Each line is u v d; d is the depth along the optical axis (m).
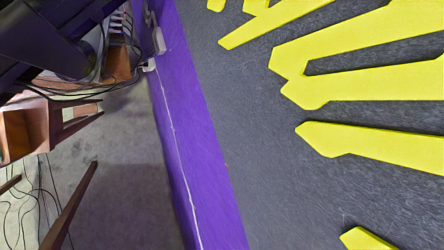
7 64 0.156
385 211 0.079
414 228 0.071
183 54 0.361
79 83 0.342
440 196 0.063
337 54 0.088
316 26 0.095
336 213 0.102
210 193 0.351
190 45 0.277
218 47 0.198
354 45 0.078
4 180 0.951
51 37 0.150
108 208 0.901
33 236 0.872
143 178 0.938
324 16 0.090
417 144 0.064
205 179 0.366
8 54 0.126
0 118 0.280
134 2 1.035
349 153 0.090
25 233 0.877
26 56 0.143
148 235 0.863
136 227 0.874
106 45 0.335
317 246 0.118
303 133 0.111
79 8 0.174
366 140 0.080
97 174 0.949
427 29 0.057
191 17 0.254
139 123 1.022
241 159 0.193
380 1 0.069
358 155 0.087
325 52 0.090
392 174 0.075
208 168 0.338
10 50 0.124
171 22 0.401
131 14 1.243
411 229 0.072
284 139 0.131
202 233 0.465
